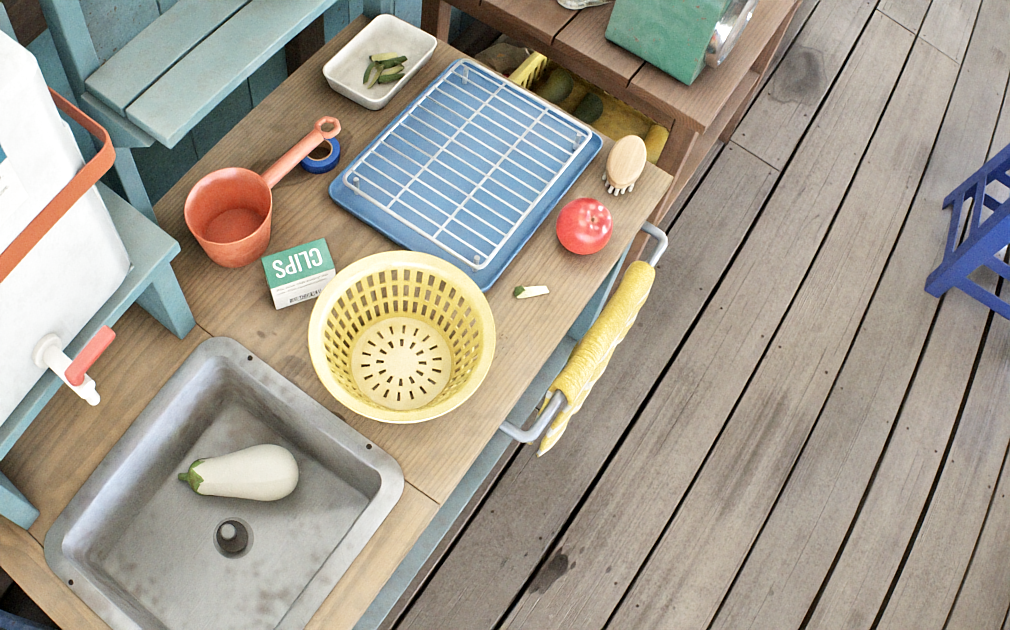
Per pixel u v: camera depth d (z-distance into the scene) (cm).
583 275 122.1
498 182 121.6
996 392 214.4
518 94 133.8
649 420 196.7
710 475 192.7
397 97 131.9
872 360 212.5
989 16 294.1
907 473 199.6
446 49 137.8
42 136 63.9
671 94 137.6
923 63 270.5
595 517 184.8
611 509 186.1
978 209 212.1
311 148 115.6
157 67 84.5
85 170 71.7
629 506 186.9
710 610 178.4
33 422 100.4
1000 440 207.8
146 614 100.4
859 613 182.0
